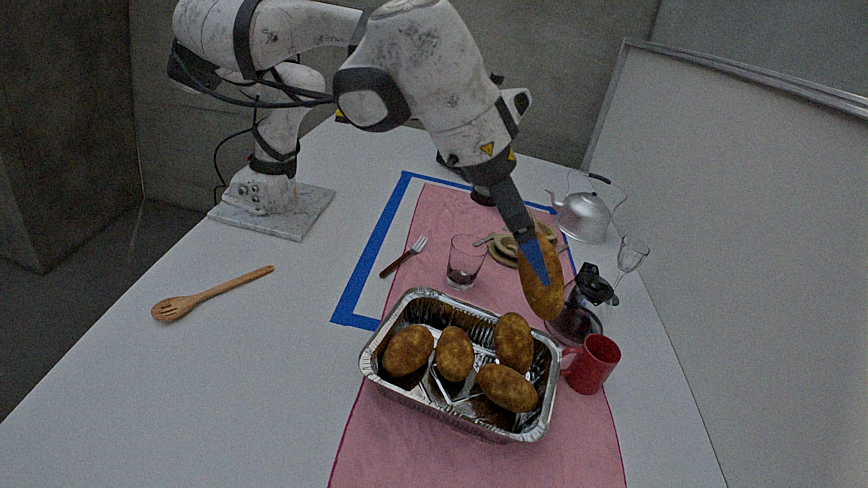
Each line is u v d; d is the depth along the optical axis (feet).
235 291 2.591
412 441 1.967
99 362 1.817
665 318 3.233
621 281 3.714
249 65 1.531
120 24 5.957
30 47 4.253
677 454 2.096
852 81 1.984
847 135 1.570
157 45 6.409
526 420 2.114
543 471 1.926
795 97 1.991
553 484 1.863
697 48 4.207
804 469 1.430
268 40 1.500
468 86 1.203
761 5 2.986
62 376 1.659
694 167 3.203
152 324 2.159
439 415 2.045
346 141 5.288
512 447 2.033
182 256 2.744
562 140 6.807
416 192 4.385
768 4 2.882
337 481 1.691
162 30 6.244
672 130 3.689
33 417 1.418
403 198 4.208
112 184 7.116
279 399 2.000
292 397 2.032
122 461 1.437
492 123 1.282
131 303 2.239
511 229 1.462
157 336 2.099
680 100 3.577
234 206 3.344
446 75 1.154
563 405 2.320
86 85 5.653
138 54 6.513
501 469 1.907
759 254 2.212
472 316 2.581
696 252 2.976
